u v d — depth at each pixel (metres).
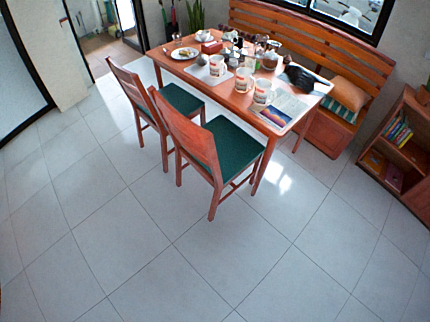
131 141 1.829
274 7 1.578
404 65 1.072
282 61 1.289
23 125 1.921
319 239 1.318
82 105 2.169
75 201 1.459
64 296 1.023
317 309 1.036
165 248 1.291
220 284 1.163
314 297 1.085
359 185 1.570
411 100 0.984
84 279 1.118
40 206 1.406
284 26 1.694
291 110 0.982
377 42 1.161
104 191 1.525
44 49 1.504
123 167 1.662
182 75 1.175
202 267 1.225
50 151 1.759
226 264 1.238
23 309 0.880
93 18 3.653
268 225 1.393
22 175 1.578
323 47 1.506
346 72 1.483
